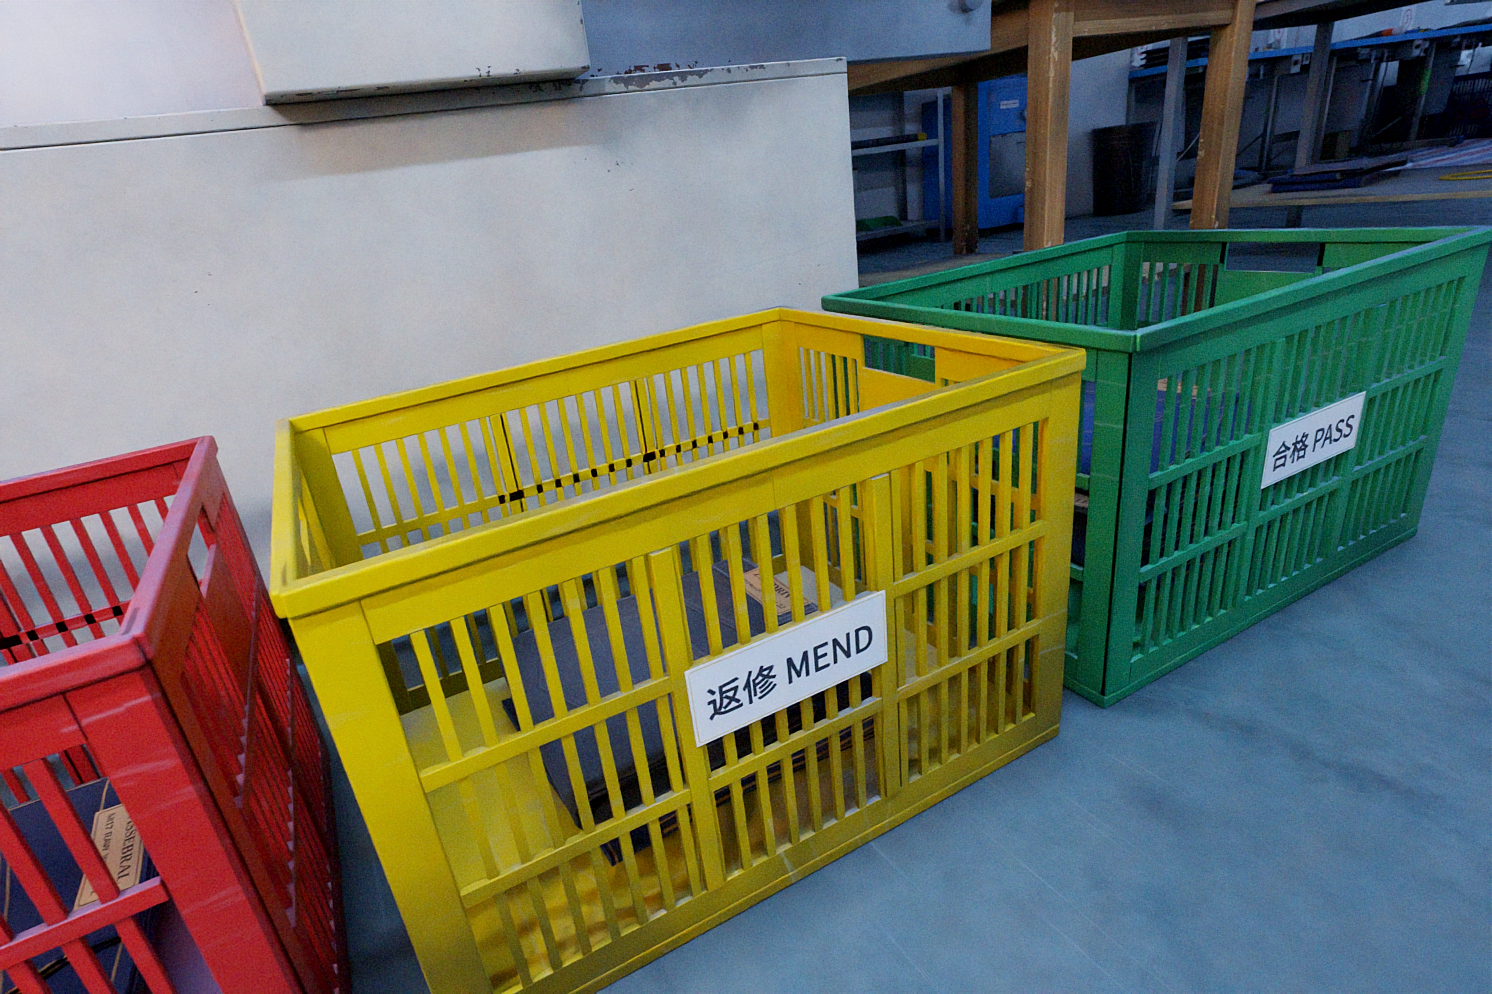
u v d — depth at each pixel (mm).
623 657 476
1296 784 634
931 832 639
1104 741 707
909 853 623
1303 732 685
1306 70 5383
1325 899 542
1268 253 2808
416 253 889
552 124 915
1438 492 1046
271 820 500
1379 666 750
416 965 587
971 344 673
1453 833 576
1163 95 5374
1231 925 533
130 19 768
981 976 523
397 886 451
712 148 1012
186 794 382
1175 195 4749
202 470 606
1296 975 498
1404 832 582
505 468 838
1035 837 620
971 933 552
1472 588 844
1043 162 1354
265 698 585
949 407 534
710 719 516
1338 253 940
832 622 541
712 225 1042
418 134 855
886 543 545
